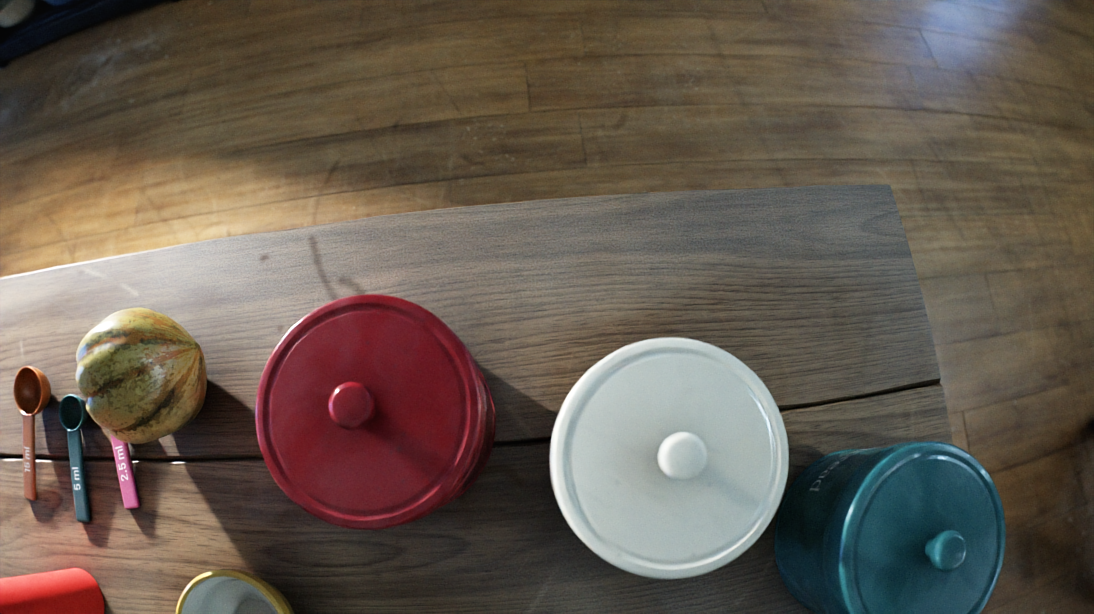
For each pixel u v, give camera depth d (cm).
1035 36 156.2
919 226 130.2
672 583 34.3
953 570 23.8
